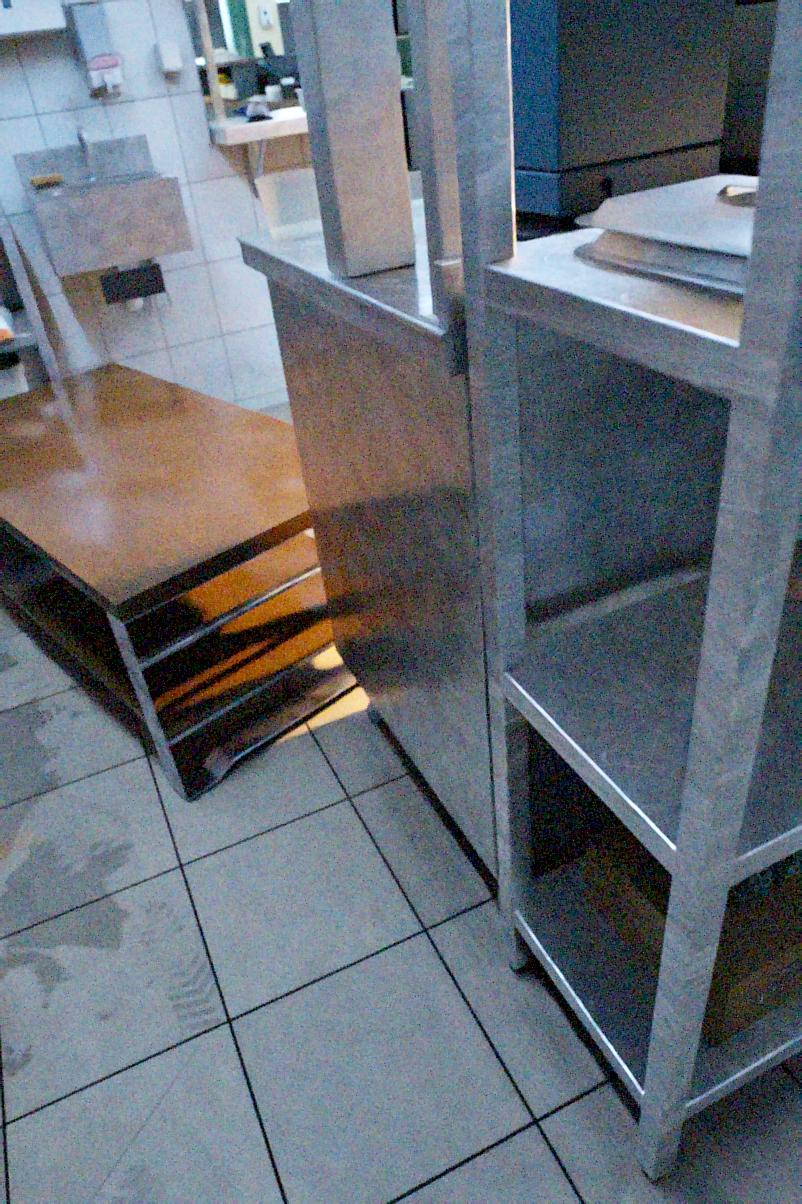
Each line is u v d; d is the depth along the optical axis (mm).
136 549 1413
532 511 849
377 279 882
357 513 1175
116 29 2432
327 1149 1015
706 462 917
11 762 1669
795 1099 1002
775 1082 1021
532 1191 954
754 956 867
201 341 2967
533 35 910
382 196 868
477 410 715
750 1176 942
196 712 1480
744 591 481
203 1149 1030
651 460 882
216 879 1374
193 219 2764
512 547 781
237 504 1511
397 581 1108
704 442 901
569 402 802
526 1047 1091
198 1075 1107
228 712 1724
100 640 1702
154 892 1365
